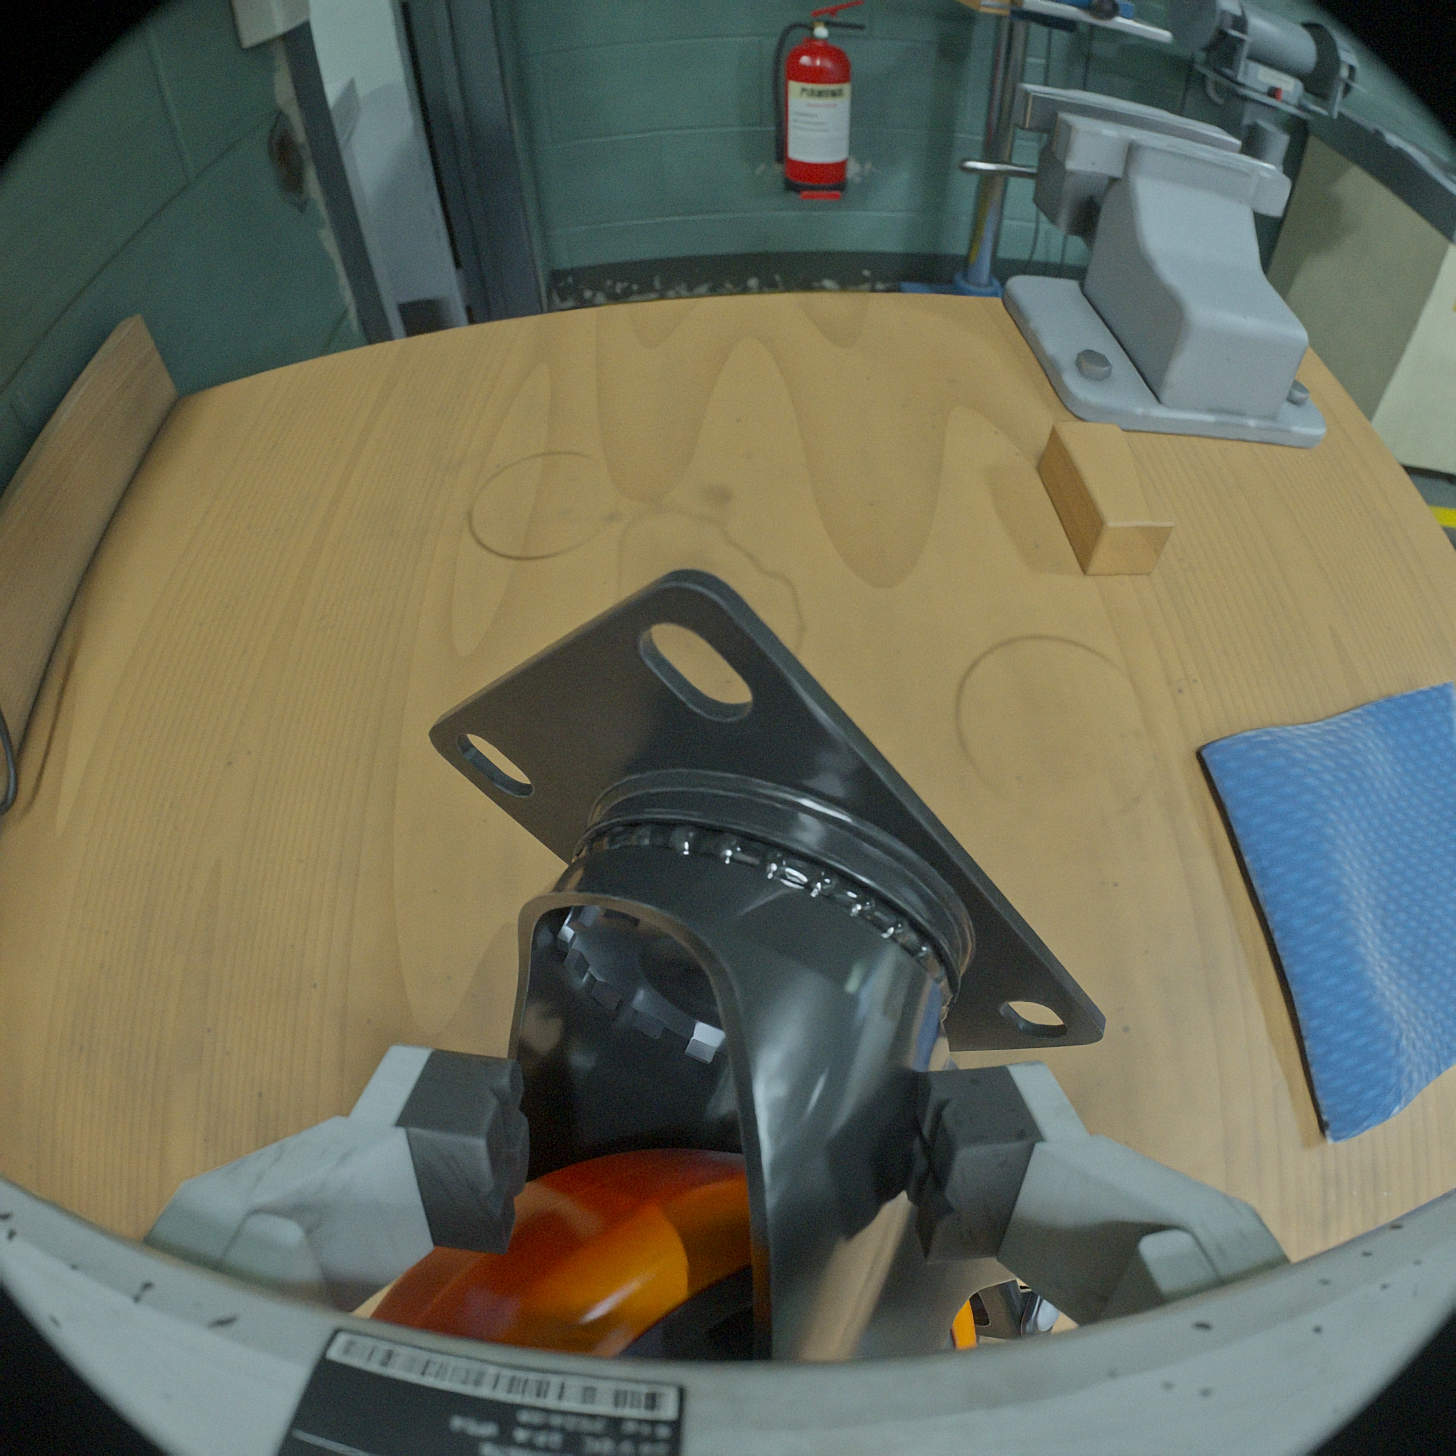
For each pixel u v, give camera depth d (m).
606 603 0.296
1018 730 0.266
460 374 0.378
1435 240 1.079
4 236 0.223
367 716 0.273
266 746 0.268
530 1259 0.071
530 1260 0.071
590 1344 0.063
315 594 0.304
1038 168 0.403
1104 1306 0.061
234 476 0.350
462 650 0.287
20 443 0.279
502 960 0.229
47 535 0.287
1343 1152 0.182
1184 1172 0.188
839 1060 0.079
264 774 0.262
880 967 0.087
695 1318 0.072
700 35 1.359
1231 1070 0.203
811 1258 0.069
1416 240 1.144
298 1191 0.057
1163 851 0.241
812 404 0.354
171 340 0.411
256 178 0.477
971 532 0.312
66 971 0.219
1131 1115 0.199
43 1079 0.197
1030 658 0.280
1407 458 1.626
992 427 0.346
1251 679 0.275
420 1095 0.075
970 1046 0.131
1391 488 0.341
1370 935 0.208
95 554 0.330
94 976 0.220
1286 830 0.224
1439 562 0.313
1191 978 0.219
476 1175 0.071
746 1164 0.072
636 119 1.543
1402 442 1.579
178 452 0.368
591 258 1.873
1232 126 1.266
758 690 0.084
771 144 1.629
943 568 0.302
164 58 0.300
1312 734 0.246
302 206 0.569
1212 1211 0.056
